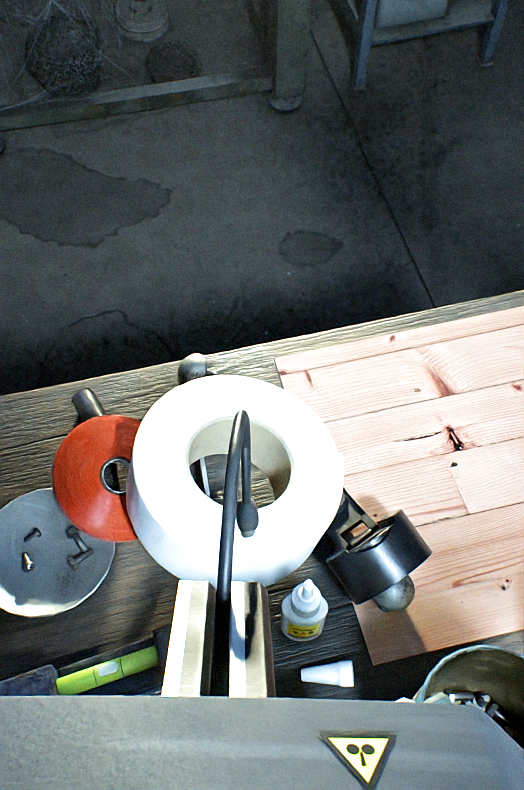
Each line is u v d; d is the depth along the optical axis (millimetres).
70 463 624
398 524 572
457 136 2064
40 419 702
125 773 123
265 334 1740
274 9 1896
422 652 596
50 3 1762
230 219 1919
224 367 730
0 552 635
